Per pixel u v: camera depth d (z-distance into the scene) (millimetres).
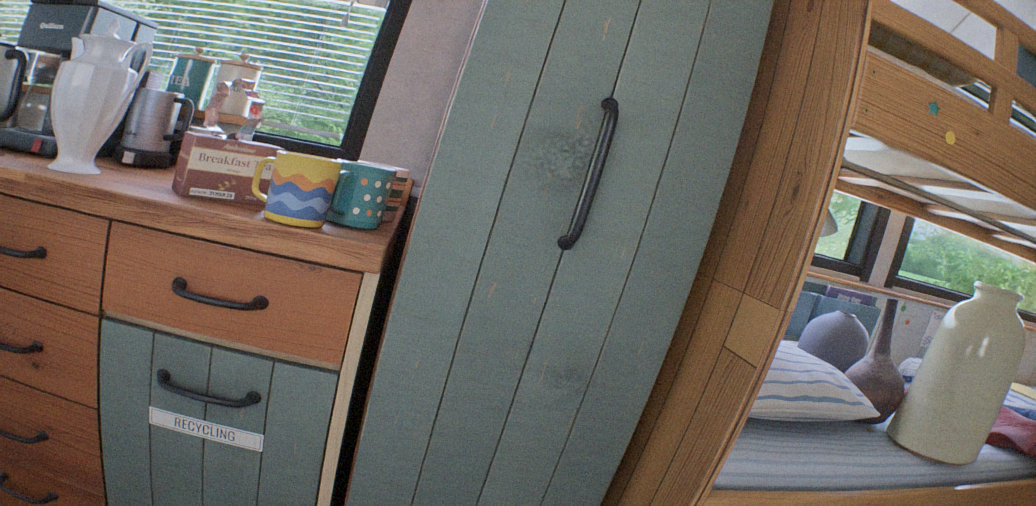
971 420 793
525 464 818
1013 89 693
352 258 708
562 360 792
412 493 806
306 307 734
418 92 1231
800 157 674
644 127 745
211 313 718
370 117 1226
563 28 707
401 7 1185
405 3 1184
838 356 1078
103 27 789
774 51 781
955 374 820
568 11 703
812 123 661
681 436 766
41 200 633
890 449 861
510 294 765
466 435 797
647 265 781
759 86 808
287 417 759
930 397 850
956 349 831
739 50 741
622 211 763
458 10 1205
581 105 729
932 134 629
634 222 768
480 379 783
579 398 807
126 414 727
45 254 664
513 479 821
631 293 786
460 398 784
